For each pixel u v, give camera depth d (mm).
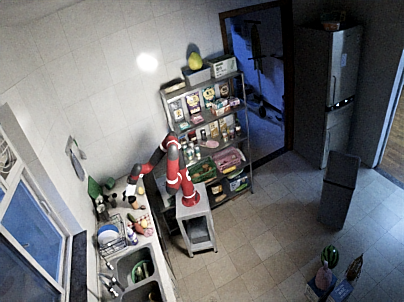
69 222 1739
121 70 2231
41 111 1684
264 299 2132
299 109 3211
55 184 1576
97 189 2533
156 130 2688
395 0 2004
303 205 2866
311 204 2843
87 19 1883
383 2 2102
